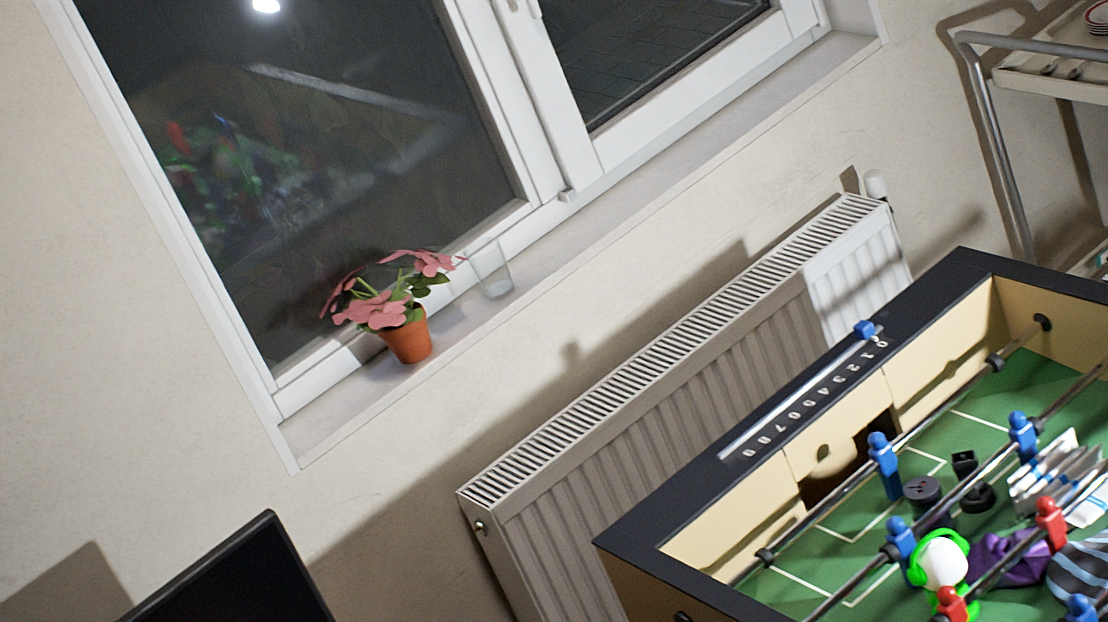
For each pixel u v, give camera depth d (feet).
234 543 8.755
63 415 8.990
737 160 10.968
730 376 10.711
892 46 11.455
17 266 8.710
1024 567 8.286
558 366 10.563
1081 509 8.359
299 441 9.899
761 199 11.133
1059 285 9.078
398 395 10.015
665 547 8.567
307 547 9.901
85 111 8.733
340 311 10.131
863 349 9.225
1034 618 8.040
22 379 8.838
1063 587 8.044
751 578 8.903
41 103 8.610
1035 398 9.260
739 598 8.039
